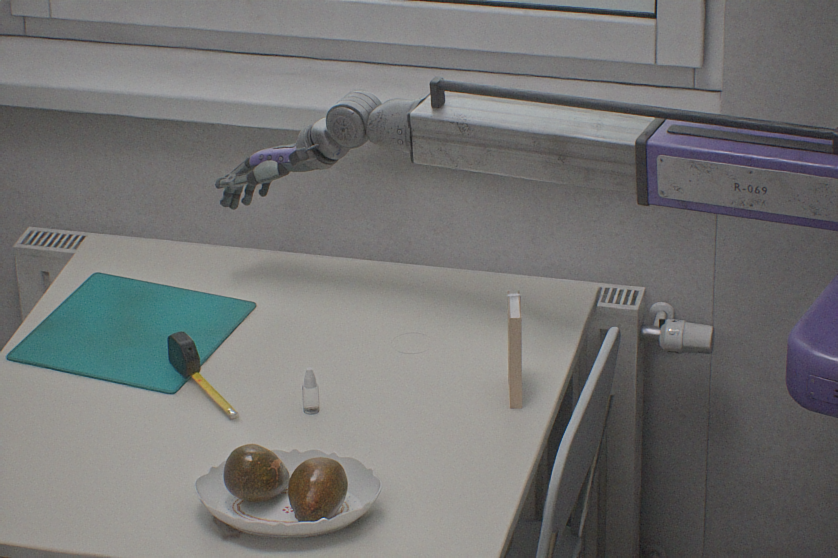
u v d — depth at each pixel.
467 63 3.832
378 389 3.413
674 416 3.896
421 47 3.838
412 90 3.782
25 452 3.298
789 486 3.907
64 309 3.621
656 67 3.756
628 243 3.766
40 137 3.936
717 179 3.175
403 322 3.570
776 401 3.837
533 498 3.919
